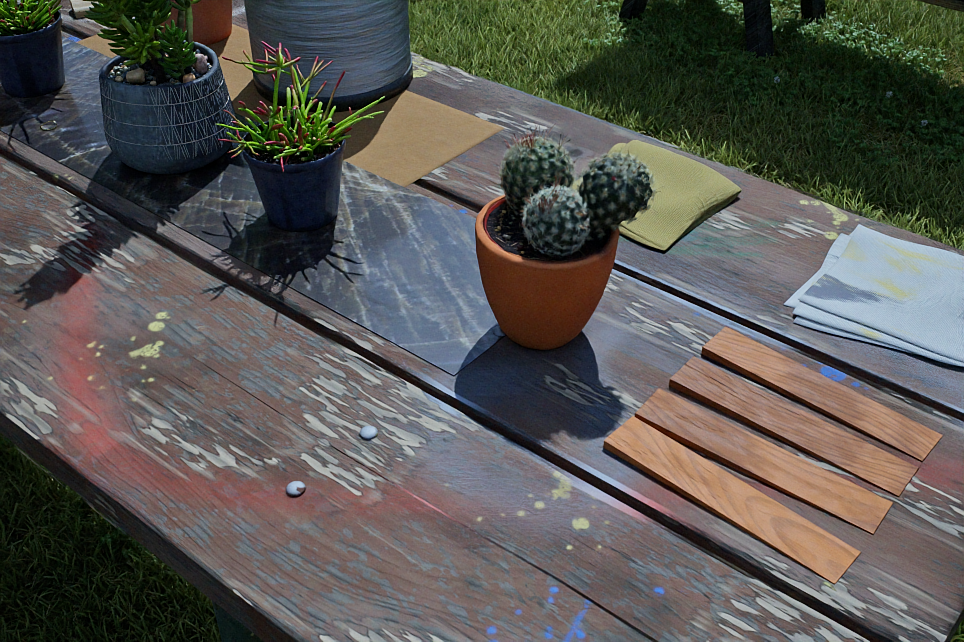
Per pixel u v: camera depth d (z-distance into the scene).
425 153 1.230
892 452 0.855
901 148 2.753
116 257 1.070
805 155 2.706
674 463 0.837
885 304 0.997
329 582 0.756
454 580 0.757
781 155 2.701
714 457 0.849
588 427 0.878
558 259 0.883
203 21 1.438
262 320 0.990
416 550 0.778
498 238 0.893
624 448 0.848
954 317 0.979
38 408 0.897
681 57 3.184
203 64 1.165
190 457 0.906
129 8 1.100
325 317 0.993
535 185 0.892
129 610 1.619
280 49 1.062
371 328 0.978
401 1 1.298
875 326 0.971
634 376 0.985
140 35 1.097
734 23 3.342
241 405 0.900
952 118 2.840
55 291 1.026
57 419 0.887
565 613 0.735
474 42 3.205
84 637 1.583
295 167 1.040
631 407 0.897
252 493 0.822
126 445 0.863
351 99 1.305
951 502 0.813
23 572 1.708
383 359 0.950
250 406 0.921
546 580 0.757
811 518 0.801
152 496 0.820
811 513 0.805
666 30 3.278
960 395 0.907
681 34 3.258
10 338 0.970
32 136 1.263
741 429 0.868
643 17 3.461
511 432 0.879
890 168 2.655
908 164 2.689
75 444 0.919
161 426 0.880
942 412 0.891
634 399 0.904
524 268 0.867
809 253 1.072
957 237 2.410
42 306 1.007
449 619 0.778
